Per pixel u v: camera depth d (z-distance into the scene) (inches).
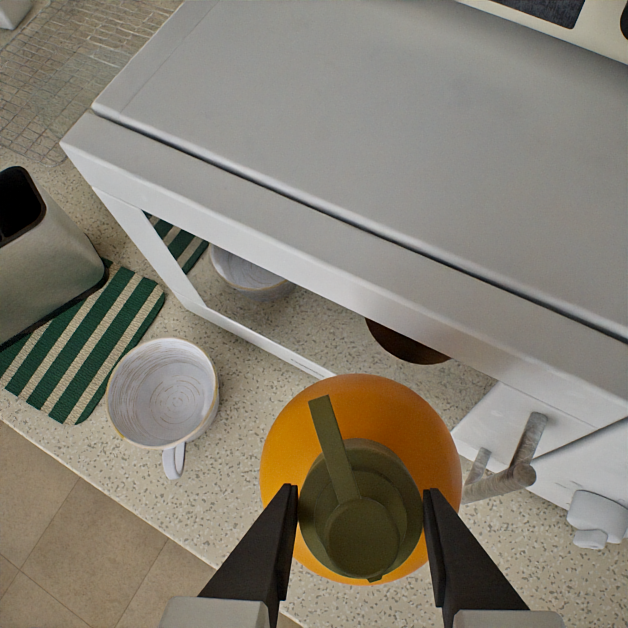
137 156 11.87
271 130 11.72
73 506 54.33
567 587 16.77
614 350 9.14
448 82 11.80
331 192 10.92
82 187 25.13
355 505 4.98
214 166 11.59
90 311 22.24
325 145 11.41
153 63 12.91
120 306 22.20
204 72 12.62
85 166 12.66
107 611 50.05
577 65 11.69
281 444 7.57
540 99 11.38
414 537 5.79
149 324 21.79
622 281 9.55
